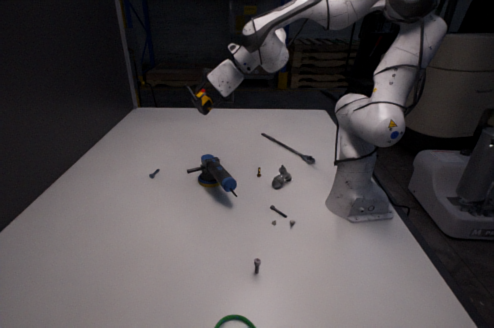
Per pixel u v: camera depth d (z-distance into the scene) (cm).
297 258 83.3
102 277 77.3
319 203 106.0
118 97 175.5
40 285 75.1
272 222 95.1
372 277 77.6
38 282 75.9
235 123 175.6
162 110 196.5
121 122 176.9
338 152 141.9
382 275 78.1
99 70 152.4
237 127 170.1
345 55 502.8
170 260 82.5
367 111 80.8
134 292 73.4
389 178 261.1
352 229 93.9
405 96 79.6
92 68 145.4
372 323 66.5
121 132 163.4
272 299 71.8
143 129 167.3
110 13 163.2
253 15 572.3
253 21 86.0
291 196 109.8
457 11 558.1
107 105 161.9
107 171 125.8
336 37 587.3
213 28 586.2
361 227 94.8
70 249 86.1
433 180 209.5
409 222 97.4
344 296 72.5
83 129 138.5
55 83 117.6
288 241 89.2
